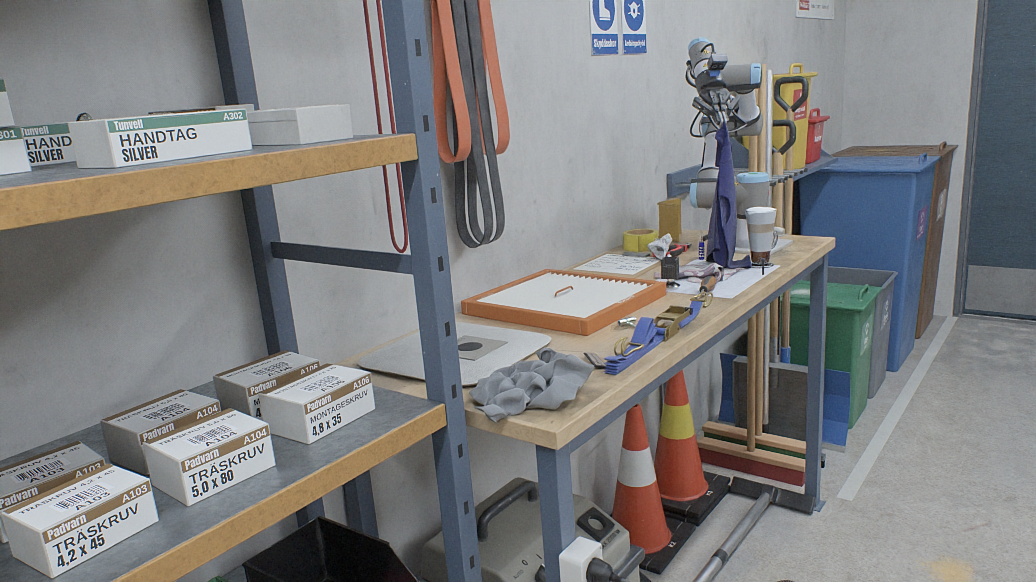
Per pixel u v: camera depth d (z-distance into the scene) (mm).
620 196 2392
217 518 872
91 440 1110
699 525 2453
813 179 3493
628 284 1841
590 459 2411
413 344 1556
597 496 2472
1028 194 3924
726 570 2227
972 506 2446
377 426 1082
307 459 999
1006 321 4076
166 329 1250
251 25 1316
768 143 2558
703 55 2058
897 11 3996
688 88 2697
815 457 2455
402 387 1381
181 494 905
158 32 1189
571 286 1824
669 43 2548
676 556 2309
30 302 1084
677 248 2200
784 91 2867
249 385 1110
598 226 2304
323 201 1476
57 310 1114
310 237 1461
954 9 3844
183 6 1217
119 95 1152
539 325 1655
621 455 2320
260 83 1341
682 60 2637
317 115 973
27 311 1082
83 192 706
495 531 1623
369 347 1611
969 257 4160
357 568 1276
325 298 1504
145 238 1206
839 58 4131
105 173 732
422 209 1071
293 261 1435
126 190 737
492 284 1922
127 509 842
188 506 903
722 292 1813
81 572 788
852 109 4249
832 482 2649
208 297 1304
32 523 782
